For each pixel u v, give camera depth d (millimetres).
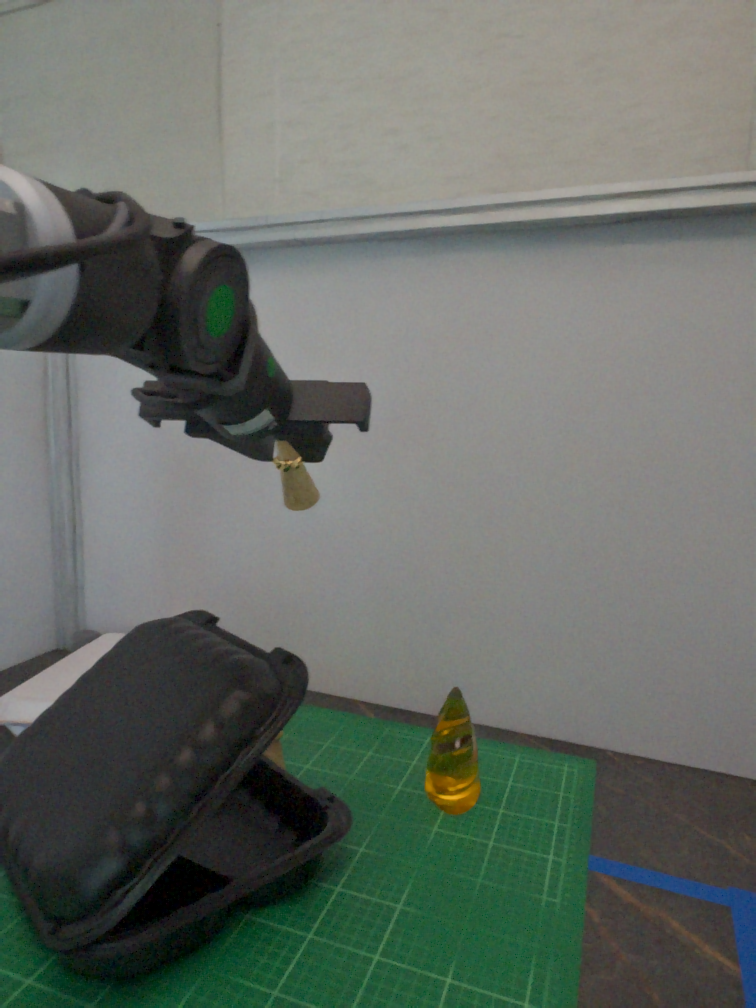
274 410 401
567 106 798
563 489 730
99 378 952
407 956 456
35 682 733
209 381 320
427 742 747
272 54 933
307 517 853
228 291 300
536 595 755
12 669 927
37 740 515
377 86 885
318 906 499
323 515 844
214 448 893
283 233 785
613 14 768
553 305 711
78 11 1189
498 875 537
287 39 926
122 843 409
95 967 416
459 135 851
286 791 584
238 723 451
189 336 284
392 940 469
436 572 796
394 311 777
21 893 441
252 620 903
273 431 418
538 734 773
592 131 791
